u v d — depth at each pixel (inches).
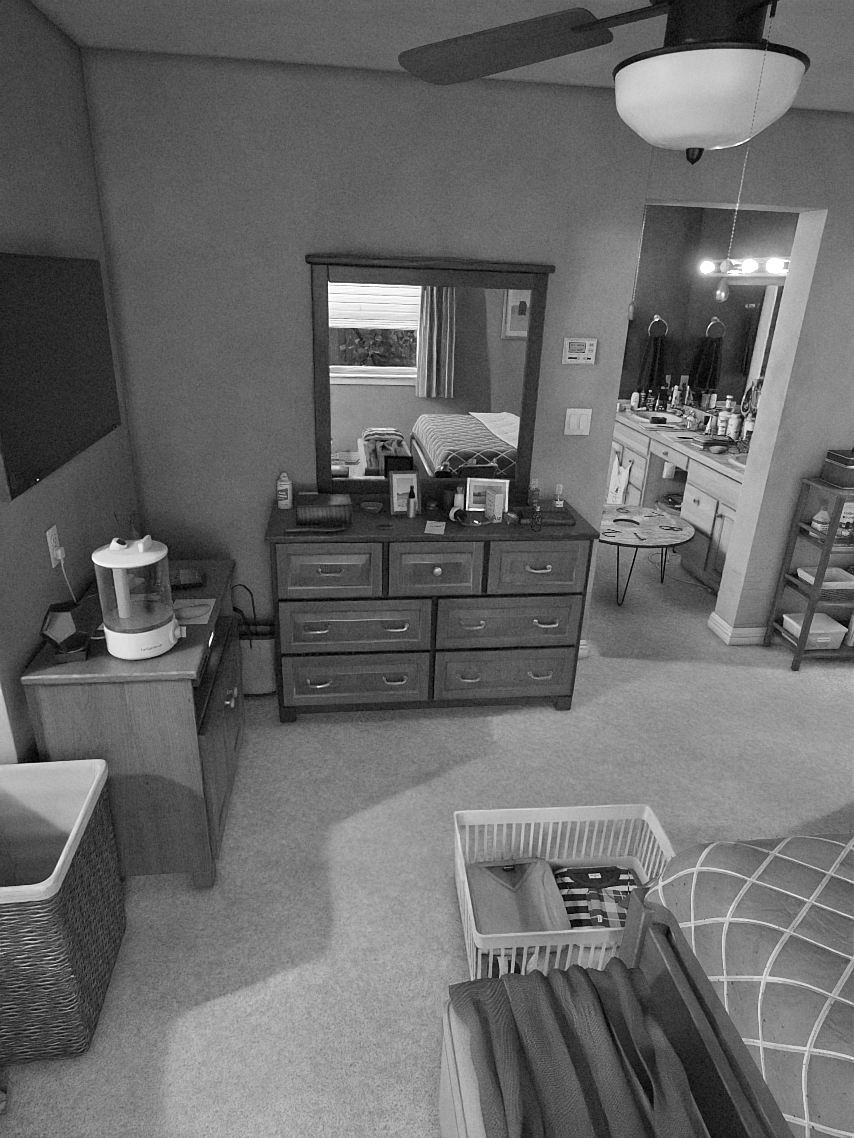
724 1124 50.06
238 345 110.33
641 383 227.52
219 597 89.02
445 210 106.67
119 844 80.26
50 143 83.11
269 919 80.69
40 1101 62.25
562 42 47.34
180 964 75.05
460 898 82.01
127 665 72.92
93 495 95.95
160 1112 61.78
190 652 75.88
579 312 115.02
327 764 106.74
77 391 79.27
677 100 38.08
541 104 102.88
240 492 119.37
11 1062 64.81
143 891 83.69
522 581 111.13
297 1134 60.58
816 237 119.65
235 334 109.65
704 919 55.53
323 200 104.08
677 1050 56.97
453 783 103.74
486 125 103.02
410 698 116.56
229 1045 67.36
